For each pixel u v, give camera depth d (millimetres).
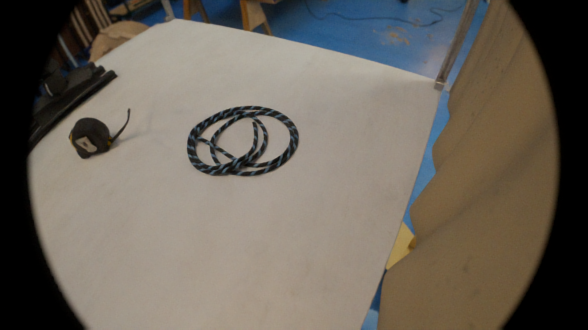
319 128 425
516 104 136
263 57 585
